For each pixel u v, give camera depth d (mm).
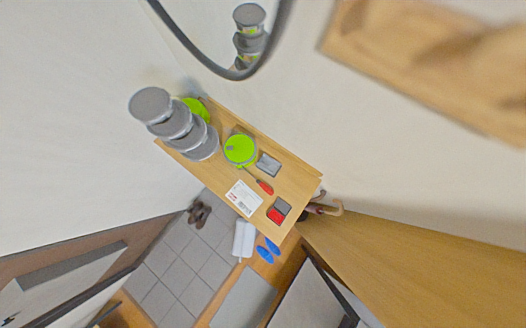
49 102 294
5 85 244
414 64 107
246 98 360
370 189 340
